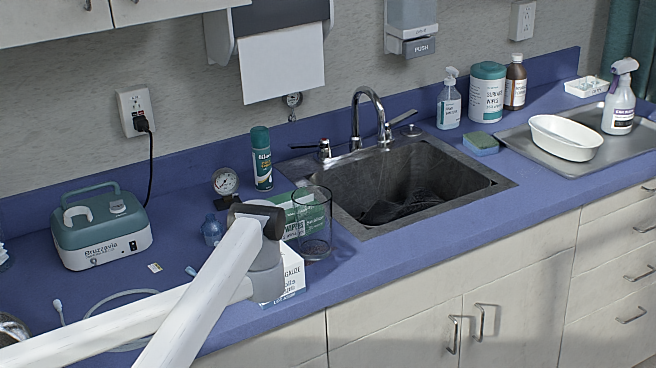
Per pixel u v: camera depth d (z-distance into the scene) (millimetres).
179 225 1720
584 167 1899
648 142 2013
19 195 1670
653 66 2320
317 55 1767
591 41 2485
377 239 1637
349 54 1996
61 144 1686
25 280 1547
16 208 1671
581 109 2202
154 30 1689
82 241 1534
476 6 2159
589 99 2296
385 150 2024
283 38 1700
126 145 1769
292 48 1724
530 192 1798
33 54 1574
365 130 2107
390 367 1725
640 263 2126
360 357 1654
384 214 1908
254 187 1870
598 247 1976
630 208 1979
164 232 1695
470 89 2155
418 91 2150
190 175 1870
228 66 1823
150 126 1741
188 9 1364
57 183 1715
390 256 1577
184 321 532
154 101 1760
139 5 1315
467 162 1943
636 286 2169
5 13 1207
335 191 1978
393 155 2038
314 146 1940
